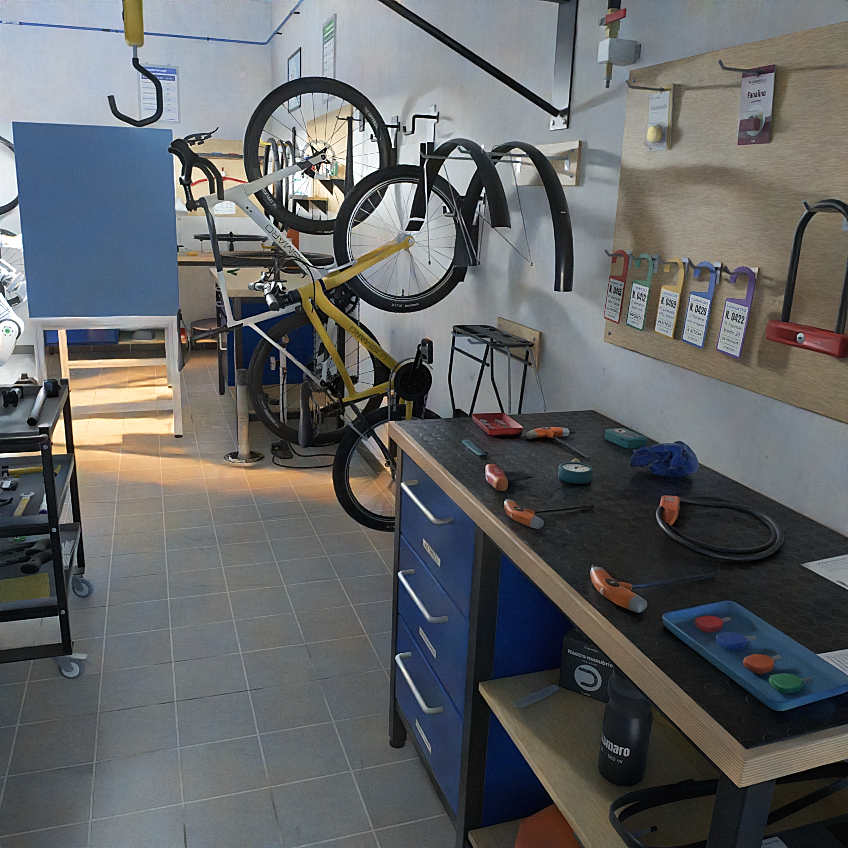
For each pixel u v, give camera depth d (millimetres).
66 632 2233
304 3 5305
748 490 1486
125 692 2259
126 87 6450
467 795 1559
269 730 2127
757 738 780
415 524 1780
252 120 3328
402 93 3418
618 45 1774
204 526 3415
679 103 1643
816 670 895
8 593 2260
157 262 4299
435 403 3236
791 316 1388
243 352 5043
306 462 4288
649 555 1191
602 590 1050
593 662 1429
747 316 1451
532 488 1453
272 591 2881
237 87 6729
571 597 1066
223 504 3665
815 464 1369
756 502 1426
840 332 1231
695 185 1612
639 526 1298
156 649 2481
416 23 1940
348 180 4058
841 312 1224
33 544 2566
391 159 3538
